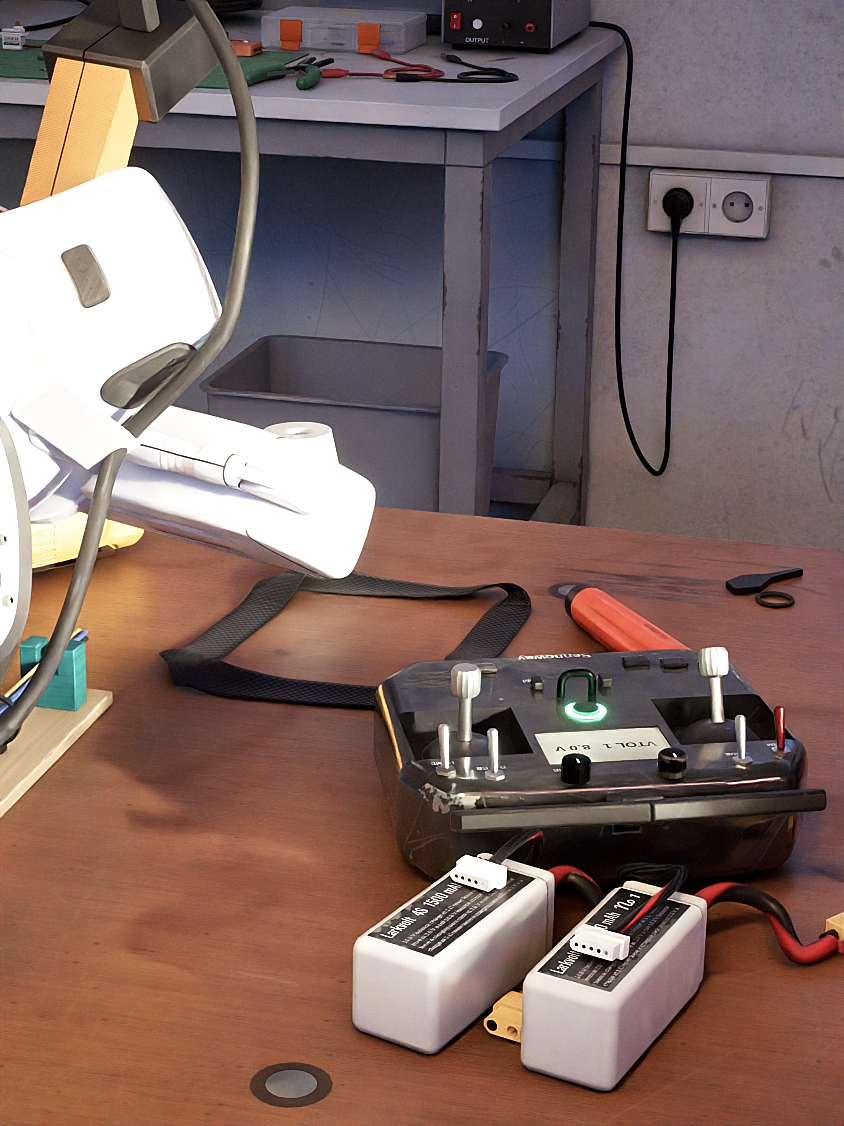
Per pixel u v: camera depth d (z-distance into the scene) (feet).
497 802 2.629
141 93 2.517
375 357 9.049
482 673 2.939
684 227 9.780
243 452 2.465
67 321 2.347
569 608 3.499
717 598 3.636
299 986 2.505
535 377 10.301
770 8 9.547
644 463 10.079
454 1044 2.400
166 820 2.876
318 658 3.379
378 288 10.350
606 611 3.407
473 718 2.839
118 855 2.786
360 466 8.365
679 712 2.882
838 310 9.873
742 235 9.731
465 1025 2.410
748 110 9.700
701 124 9.766
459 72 8.326
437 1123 2.264
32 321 2.313
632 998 2.311
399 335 10.395
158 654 3.385
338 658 3.381
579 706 2.828
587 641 3.458
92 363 2.331
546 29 8.749
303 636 3.459
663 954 2.377
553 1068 2.329
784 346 9.980
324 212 10.299
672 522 10.358
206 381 8.485
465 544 3.856
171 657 3.280
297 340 9.109
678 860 2.683
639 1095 2.316
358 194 10.234
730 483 10.234
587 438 10.162
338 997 2.484
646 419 10.236
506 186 10.058
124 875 2.738
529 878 2.512
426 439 8.263
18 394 2.290
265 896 2.695
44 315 2.343
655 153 9.800
